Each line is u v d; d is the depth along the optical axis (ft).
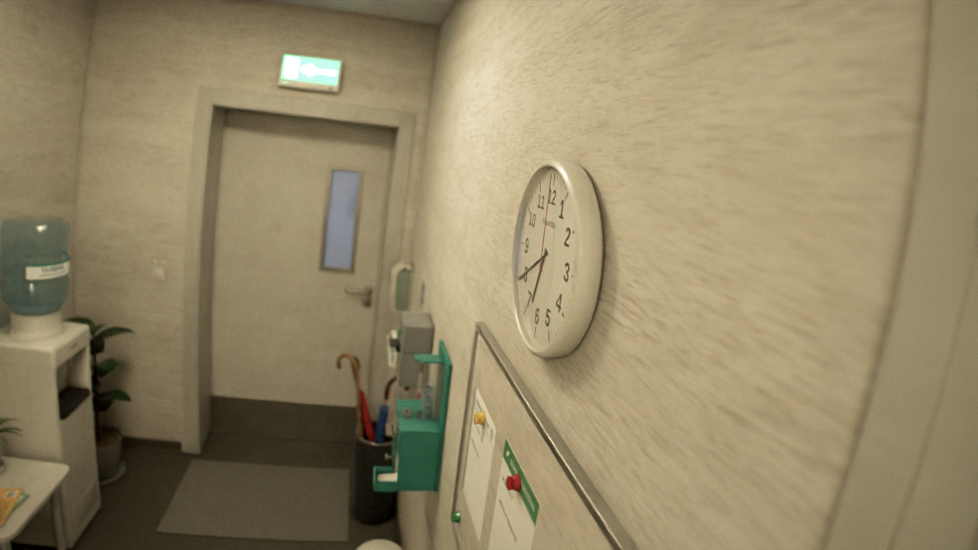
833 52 1.029
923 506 0.672
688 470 1.335
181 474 7.932
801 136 1.111
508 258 3.329
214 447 8.961
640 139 1.863
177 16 7.888
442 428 4.710
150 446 8.396
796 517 0.951
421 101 9.123
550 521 2.081
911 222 0.785
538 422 2.329
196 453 8.612
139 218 8.055
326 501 8.129
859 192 0.940
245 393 9.608
